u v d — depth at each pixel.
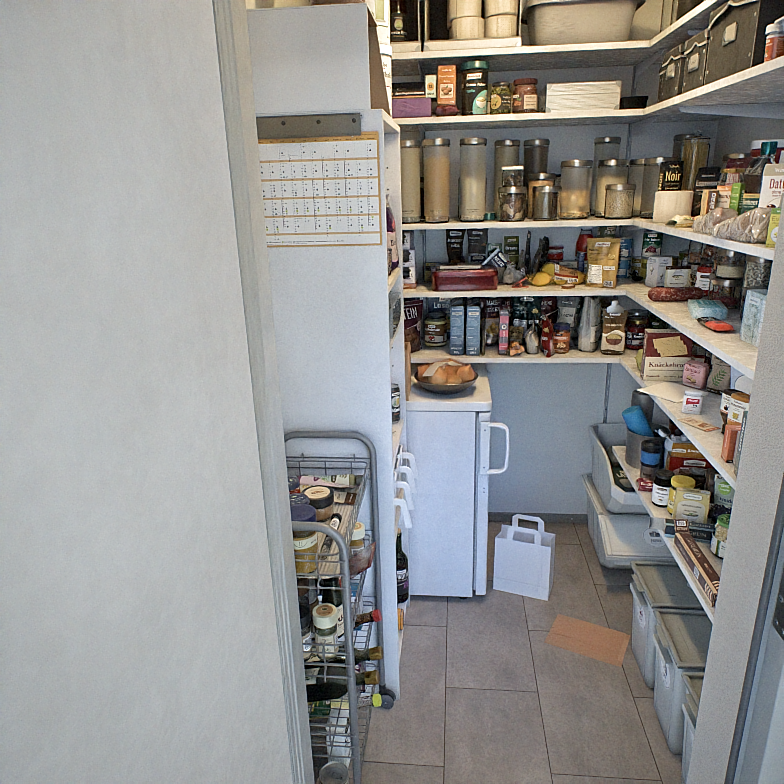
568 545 2.866
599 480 2.709
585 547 2.847
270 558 1.105
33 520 0.548
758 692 1.088
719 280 1.928
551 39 2.120
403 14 2.185
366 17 1.416
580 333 2.472
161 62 0.676
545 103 2.182
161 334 0.705
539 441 2.940
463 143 2.251
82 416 0.597
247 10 1.435
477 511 2.364
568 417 2.888
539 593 2.499
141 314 0.670
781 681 1.016
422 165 2.588
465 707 2.001
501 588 2.562
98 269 0.605
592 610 2.432
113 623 0.657
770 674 1.047
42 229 0.538
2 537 0.518
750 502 1.070
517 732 1.906
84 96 0.574
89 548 0.617
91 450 0.611
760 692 1.081
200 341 0.781
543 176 2.327
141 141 0.653
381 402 1.710
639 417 2.274
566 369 2.817
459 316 2.442
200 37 0.742
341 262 1.598
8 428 0.517
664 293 2.057
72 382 0.582
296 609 1.287
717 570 1.705
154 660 0.730
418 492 2.356
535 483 3.010
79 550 0.604
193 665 0.812
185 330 0.749
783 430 0.964
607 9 2.065
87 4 0.571
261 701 1.015
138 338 0.668
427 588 2.489
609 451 2.789
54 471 0.568
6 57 0.494
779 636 1.019
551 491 3.016
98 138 0.594
